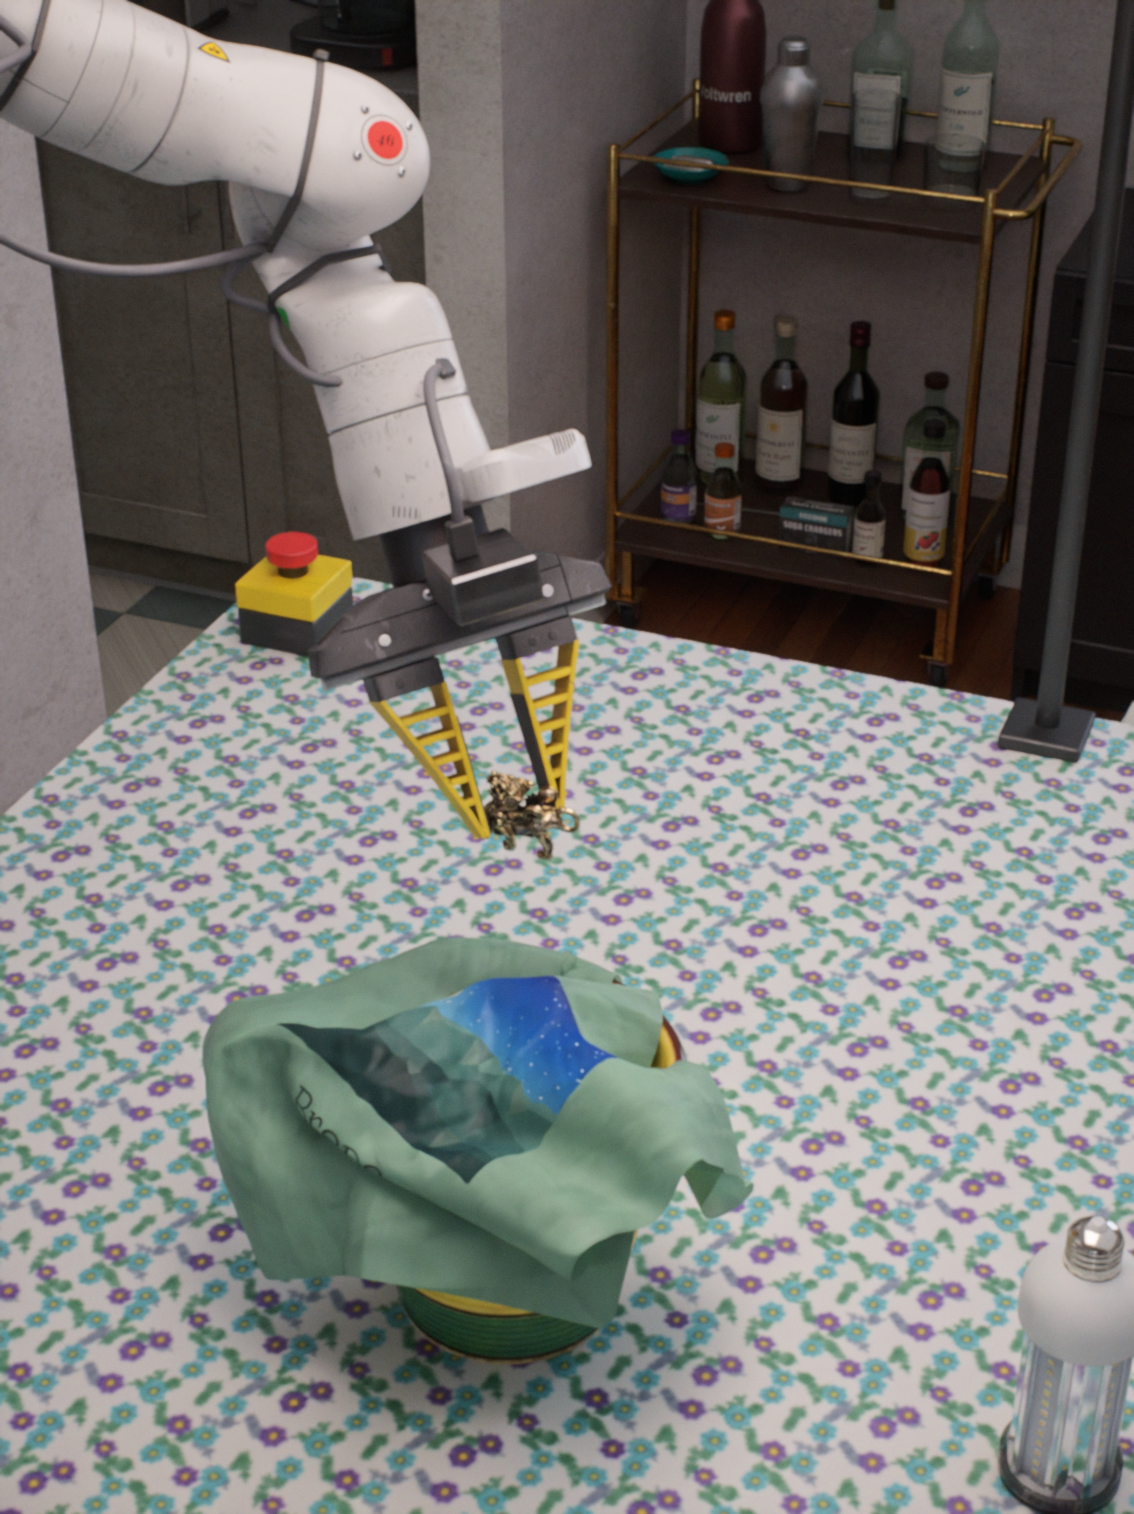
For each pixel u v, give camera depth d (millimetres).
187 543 3731
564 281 3351
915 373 3757
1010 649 3688
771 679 1785
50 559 2243
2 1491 1121
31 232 2105
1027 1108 1359
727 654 1818
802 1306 1224
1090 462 1589
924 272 3666
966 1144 1332
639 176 3380
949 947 1493
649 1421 1158
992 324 3665
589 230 3403
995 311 3653
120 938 1504
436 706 1123
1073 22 3386
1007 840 1597
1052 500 3321
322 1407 1166
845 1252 1258
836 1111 1357
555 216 3269
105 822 1620
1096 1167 1315
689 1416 1160
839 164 3425
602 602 1136
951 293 3666
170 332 3549
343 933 1508
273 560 1801
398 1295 1232
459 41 3000
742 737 1713
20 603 2210
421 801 1641
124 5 1007
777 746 1702
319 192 1044
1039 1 3390
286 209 1053
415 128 1066
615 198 3347
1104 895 1541
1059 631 1655
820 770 1674
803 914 1524
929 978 1465
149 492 3720
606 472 3581
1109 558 3340
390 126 1053
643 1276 1244
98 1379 1182
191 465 3660
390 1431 1153
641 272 3648
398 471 1074
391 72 3224
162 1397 1172
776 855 1582
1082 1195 1295
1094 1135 1338
